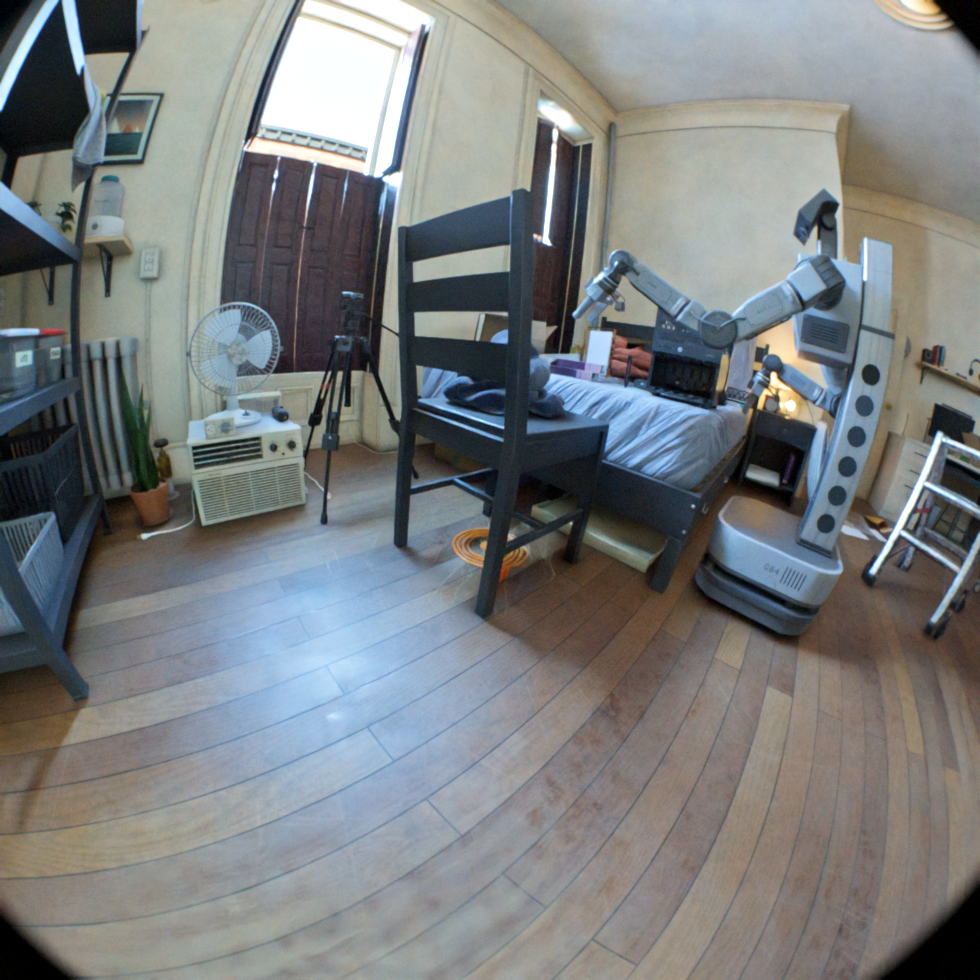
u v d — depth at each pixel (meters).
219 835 0.244
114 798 0.203
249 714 0.466
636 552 1.128
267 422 1.209
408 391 0.917
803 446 1.664
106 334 0.833
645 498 0.960
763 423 1.850
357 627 0.741
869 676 0.506
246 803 0.311
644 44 1.120
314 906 0.194
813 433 1.600
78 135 0.238
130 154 0.577
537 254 2.539
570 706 0.591
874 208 1.433
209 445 0.981
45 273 0.543
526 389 0.650
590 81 1.710
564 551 1.157
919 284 1.348
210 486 0.979
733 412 1.265
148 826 0.197
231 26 0.483
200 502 0.965
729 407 1.373
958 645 0.427
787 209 1.533
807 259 0.524
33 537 0.397
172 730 0.372
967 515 1.252
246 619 0.683
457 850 0.317
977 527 1.090
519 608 0.872
